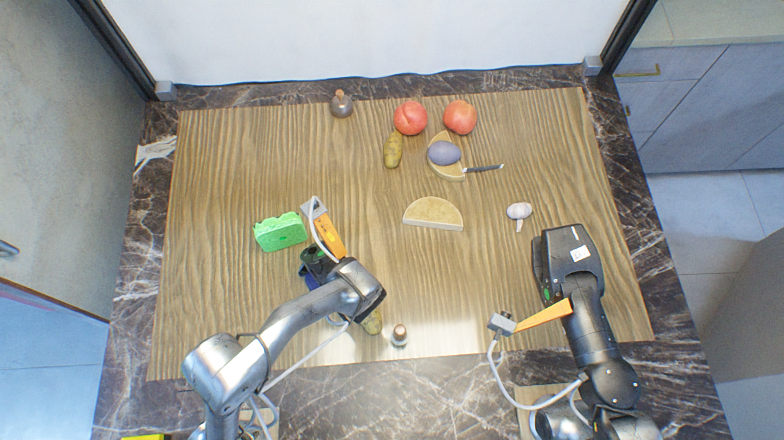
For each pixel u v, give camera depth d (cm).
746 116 172.5
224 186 116.3
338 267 70.9
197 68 122.8
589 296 72.1
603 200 115.4
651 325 103.9
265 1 106.5
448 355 101.0
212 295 105.6
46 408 179.0
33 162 124.3
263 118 124.2
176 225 112.1
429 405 97.1
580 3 114.2
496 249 110.3
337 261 76.0
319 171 118.1
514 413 96.6
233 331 102.5
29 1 125.9
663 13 137.1
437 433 95.1
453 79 130.0
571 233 74.1
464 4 111.7
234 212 113.6
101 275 151.0
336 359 100.3
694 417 96.7
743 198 215.2
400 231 111.9
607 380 66.9
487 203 114.9
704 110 167.8
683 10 137.6
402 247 110.3
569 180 117.5
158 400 97.3
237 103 126.4
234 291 105.9
